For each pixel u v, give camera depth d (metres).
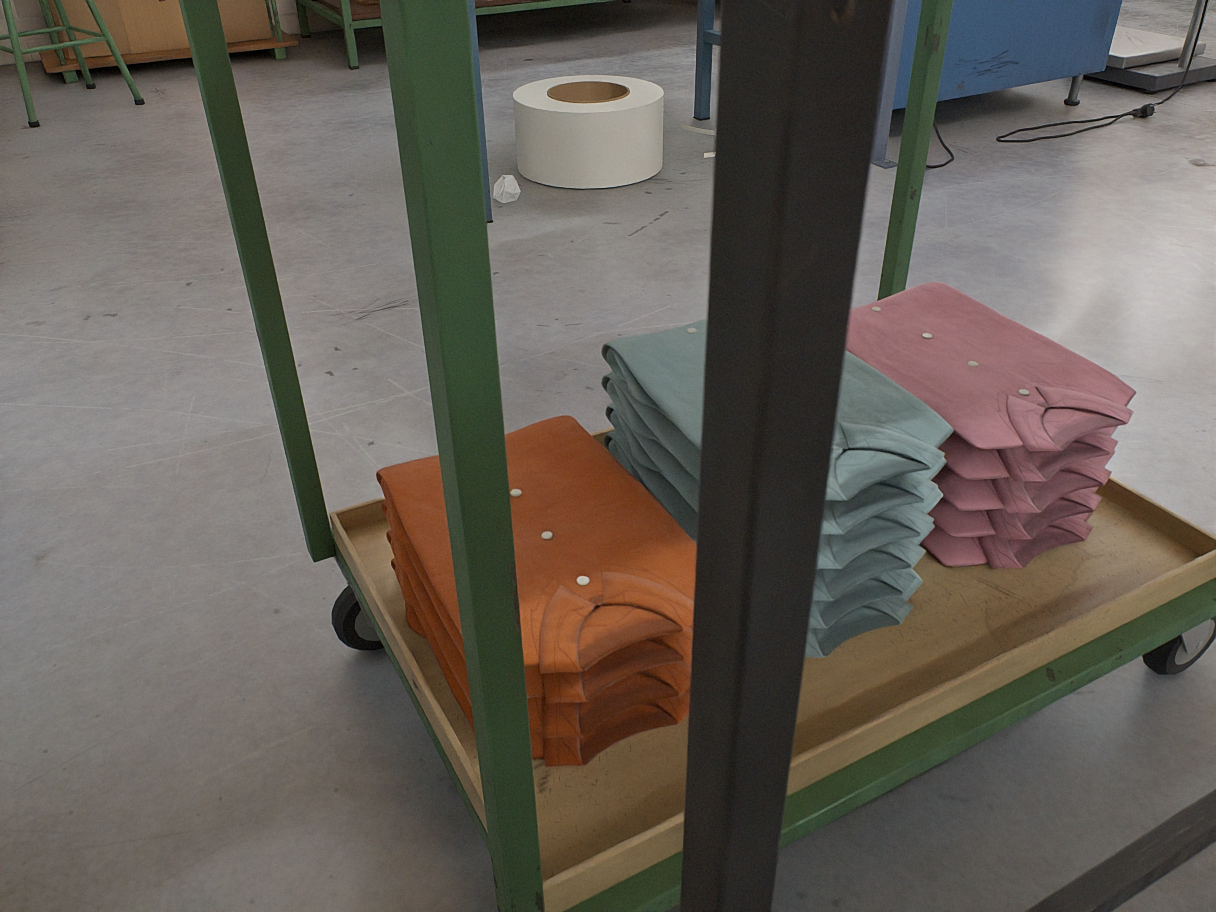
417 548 0.835
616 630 0.767
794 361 0.269
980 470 0.935
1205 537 0.991
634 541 0.842
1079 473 0.993
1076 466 1.002
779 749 0.365
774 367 0.266
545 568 0.819
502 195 2.361
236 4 3.645
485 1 3.683
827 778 0.794
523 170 2.522
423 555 0.828
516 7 3.749
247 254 0.869
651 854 0.723
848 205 0.251
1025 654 0.865
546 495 0.904
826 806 0.773
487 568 0.475
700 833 0.398
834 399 0.285
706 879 0.406
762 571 0.308
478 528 0.460
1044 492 0.970
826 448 0.294
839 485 0.803
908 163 1.208
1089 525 1.039
